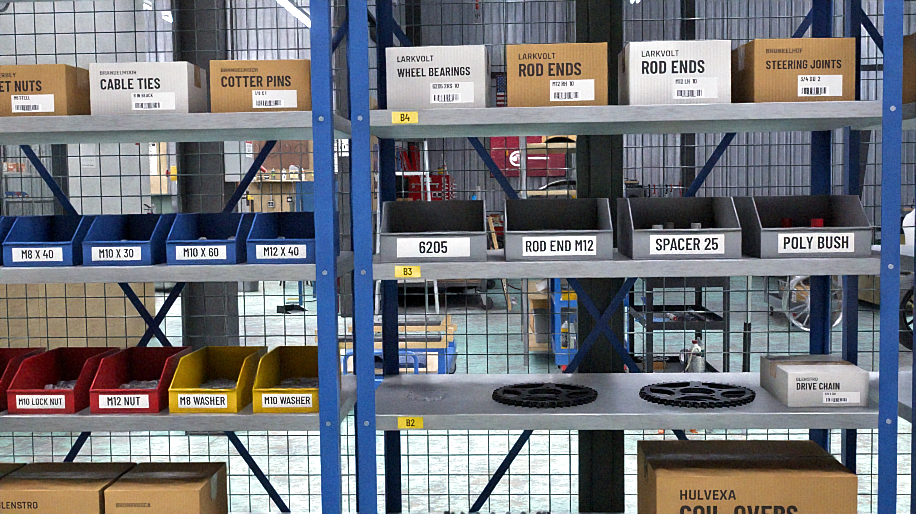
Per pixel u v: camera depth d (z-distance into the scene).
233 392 2.028
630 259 1.996
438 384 2.304
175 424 2.018
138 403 2.041
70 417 2.027
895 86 1.906
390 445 2.453
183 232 2.122
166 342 2.467
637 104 2.003
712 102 1.999
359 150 1.961
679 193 16.594
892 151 1.914
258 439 5.280
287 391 2.025
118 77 2.043
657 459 2.160
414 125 1.958
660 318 5.862
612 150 2.414
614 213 2.423
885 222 1.924
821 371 2.013
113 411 2.044
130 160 8.596
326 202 1.971
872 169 16.566
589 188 2.427
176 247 2.015
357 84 1.953
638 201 2.227
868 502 4.080
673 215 2.226
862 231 1.945
